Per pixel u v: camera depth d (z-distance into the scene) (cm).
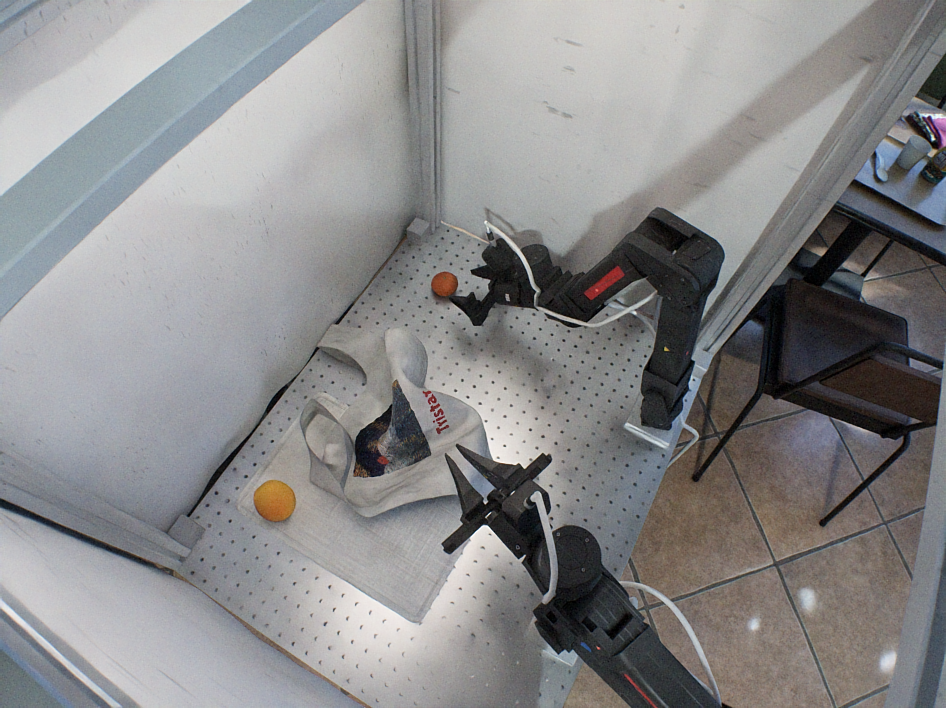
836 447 188.0
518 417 103.8
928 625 17.7
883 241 234.4
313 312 102.9
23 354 52.5
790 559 170.1
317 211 88.3
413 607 87.8
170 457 83.3
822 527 174.8
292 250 87.7
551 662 84.6
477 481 92.2
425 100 94.0
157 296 65.9
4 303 19.6
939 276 226.3
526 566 65.4
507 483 68.3
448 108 98.8
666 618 161.9
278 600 88.0
